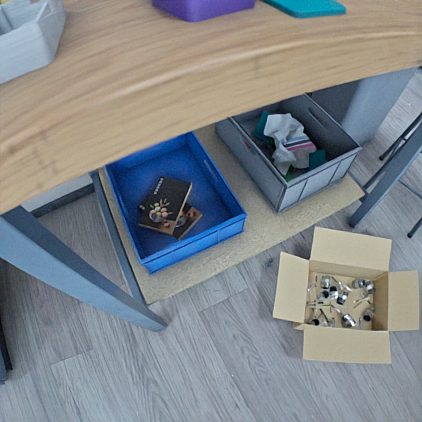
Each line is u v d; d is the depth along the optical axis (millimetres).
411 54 174
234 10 147
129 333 882
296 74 146
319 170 748
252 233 842
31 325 880
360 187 939
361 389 760
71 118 107
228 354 848
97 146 126
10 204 124
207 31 133
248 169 917
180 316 912
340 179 915
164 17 145
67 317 903
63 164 124
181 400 775
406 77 893
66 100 108
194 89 126
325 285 912
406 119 1386
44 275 286
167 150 975
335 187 918
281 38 130
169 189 869
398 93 984
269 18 143
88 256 1019
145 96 117
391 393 738
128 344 864
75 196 1122
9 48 108
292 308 789
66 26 152
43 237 264
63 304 926
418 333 834
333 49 140
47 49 120
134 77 113
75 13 164
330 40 134
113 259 1013
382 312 816
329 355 705
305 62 141
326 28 140
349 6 165
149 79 112
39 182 124
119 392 782
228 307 925
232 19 142
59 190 1056
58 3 143
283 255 852
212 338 875
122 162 917
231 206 811
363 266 855
